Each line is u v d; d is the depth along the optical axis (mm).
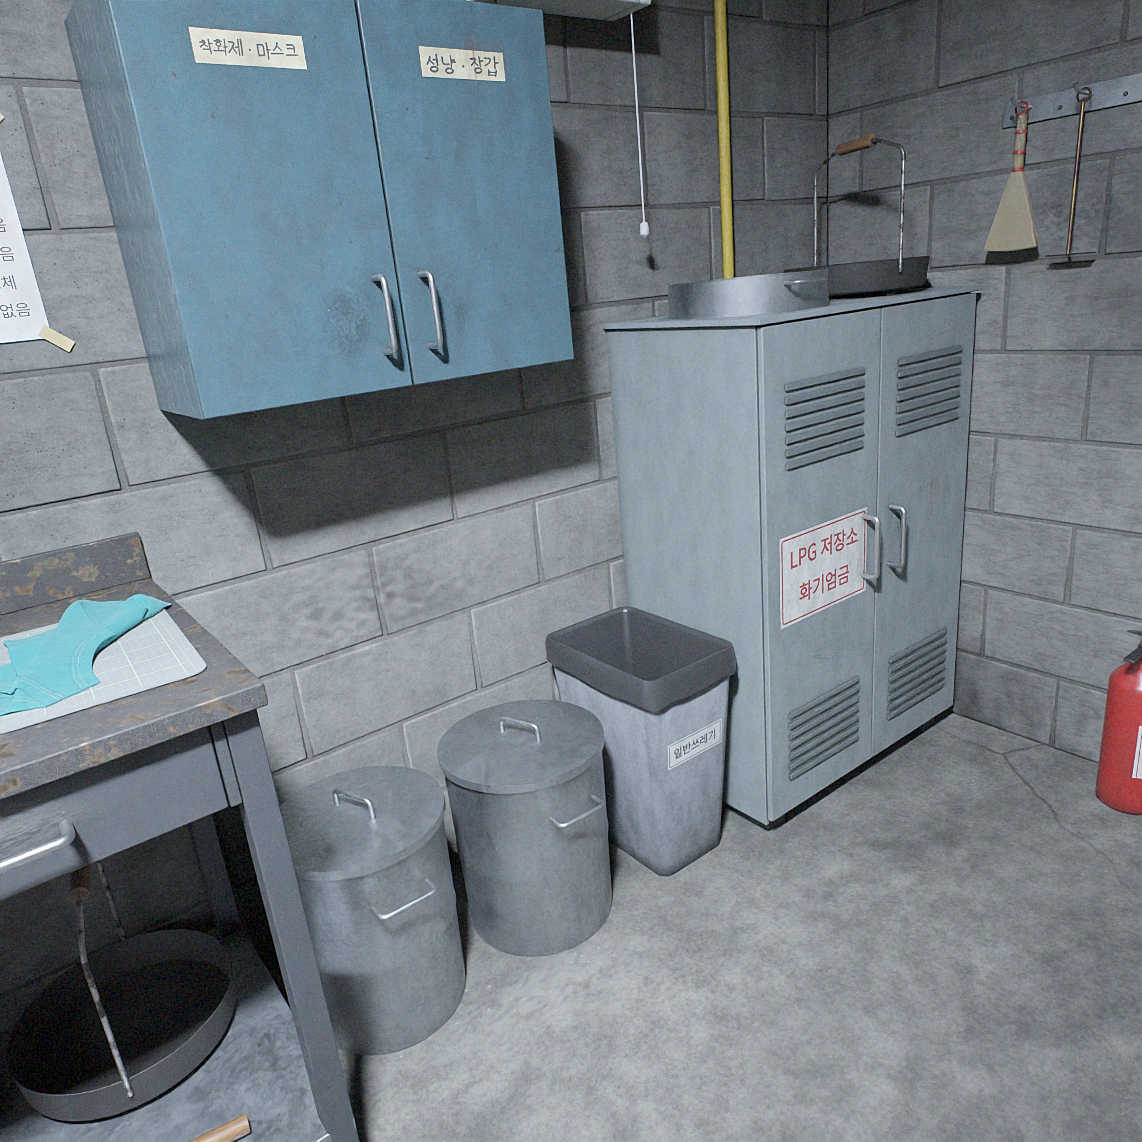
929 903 1731
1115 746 1910
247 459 1517
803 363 1680
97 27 1104
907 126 2078
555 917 1666
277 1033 1386
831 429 1768
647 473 1956
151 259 1199
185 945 1538
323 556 1645
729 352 1665
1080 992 1495
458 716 1910
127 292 1354
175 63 1093
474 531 1837
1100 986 1503
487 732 1732
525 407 1852
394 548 1730
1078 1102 1306
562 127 1766
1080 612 2061
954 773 2147
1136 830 1881
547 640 1929
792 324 1637
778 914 1741
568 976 1638
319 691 1694
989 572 2217
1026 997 1495
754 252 2175
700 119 1982
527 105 1404
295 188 1212
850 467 1844
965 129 1974
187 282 1152
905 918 1698
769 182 2156
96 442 1369
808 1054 1429
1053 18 1778
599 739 1673
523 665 1993
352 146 1247
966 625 2311
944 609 2217
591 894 1702
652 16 1844
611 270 1914
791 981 1577
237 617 1565
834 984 1561
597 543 2055
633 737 1777
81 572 1383
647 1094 1387
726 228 2057
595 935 1733
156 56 1079
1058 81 1801
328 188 1239
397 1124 1378
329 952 1432
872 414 1853
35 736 917
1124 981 1508
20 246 1256
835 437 1782
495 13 1338
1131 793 1912
